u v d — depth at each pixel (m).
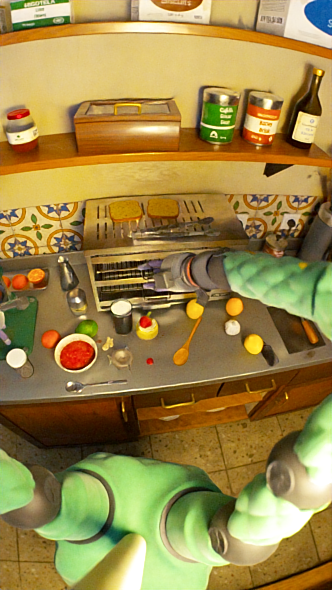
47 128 0.811
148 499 0.549
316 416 0.286
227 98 0.693
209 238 0.904
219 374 0.965
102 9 0.571
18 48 0.602
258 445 1.633
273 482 0.309
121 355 0.947
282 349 1.037
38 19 0.472
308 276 0.327
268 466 0.320
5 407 0.918
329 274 0.300
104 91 0.759
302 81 0.796
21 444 1.542
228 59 0.729
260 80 0.789
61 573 0.447
